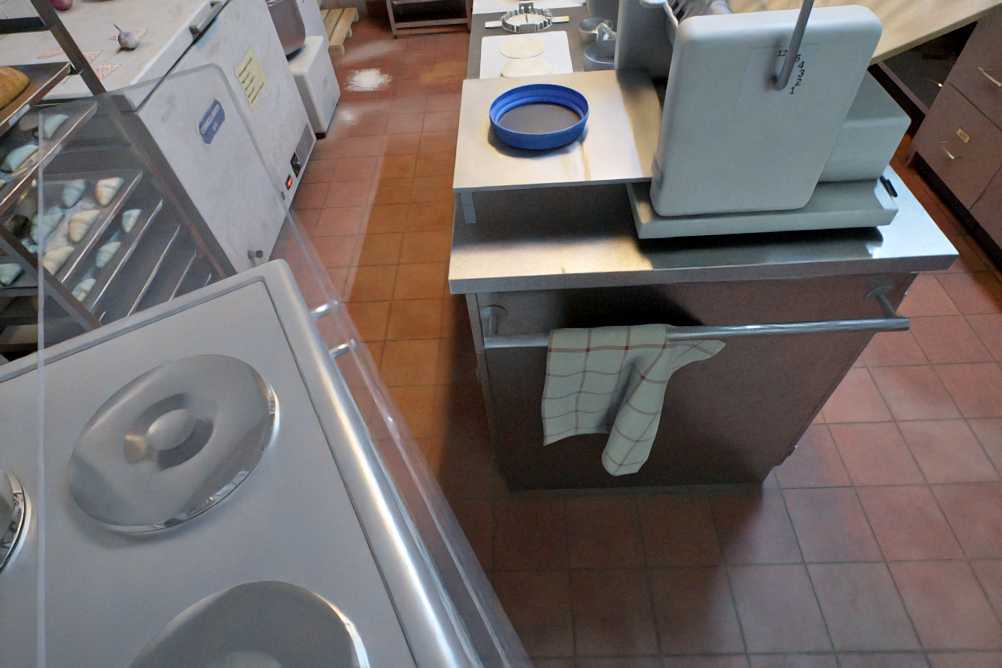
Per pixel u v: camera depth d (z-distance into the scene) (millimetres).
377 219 2411
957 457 1549
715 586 1377
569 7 1552
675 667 1273
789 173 796
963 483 1502
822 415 1661
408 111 2996
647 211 883
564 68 1294
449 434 1704
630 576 1406
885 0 792
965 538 1410
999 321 1839
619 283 892
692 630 1319
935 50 2586
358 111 3033
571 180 891
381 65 3379
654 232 880
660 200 839
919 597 1332
